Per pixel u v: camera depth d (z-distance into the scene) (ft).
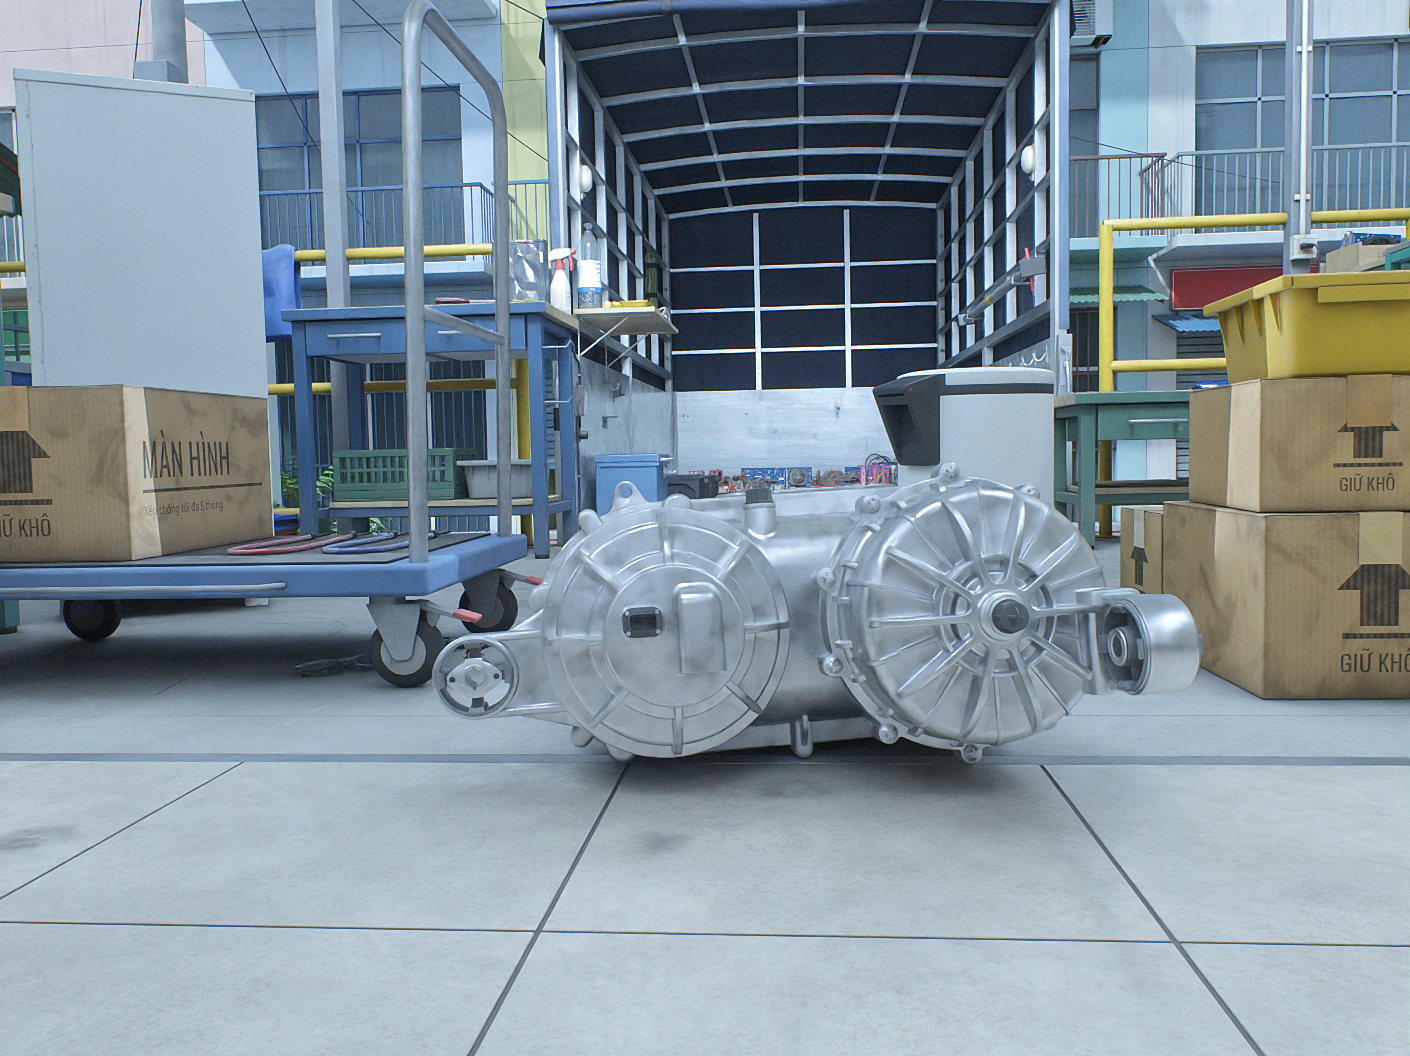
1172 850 2.832
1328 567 4.386
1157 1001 2.071
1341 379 4.406
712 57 14.785
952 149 19.257
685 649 3.195
